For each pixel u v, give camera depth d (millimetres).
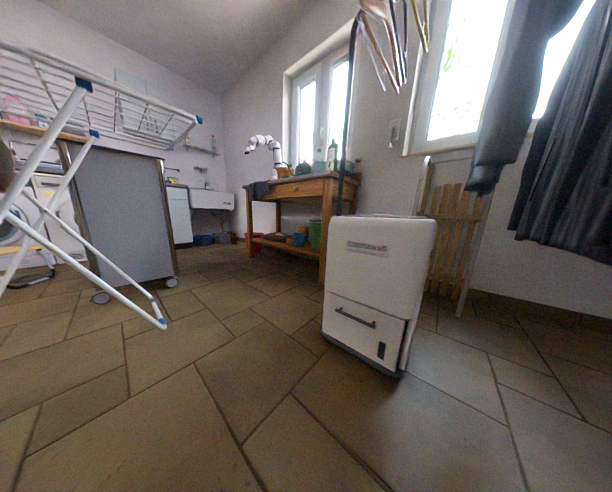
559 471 372
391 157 1349
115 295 614
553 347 739
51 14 1659
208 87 2695
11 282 1220
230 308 972
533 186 529
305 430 433
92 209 886
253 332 783
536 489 346
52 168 1492
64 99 1799
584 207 316
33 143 1711
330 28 1509
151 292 1133
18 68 1586
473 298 1148
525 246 972
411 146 1368
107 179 903
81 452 380
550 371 622
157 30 1851
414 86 1212
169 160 2552
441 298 1163
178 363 613
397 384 559
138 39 1953
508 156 323
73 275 1380
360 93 1427
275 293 1169
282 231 2361
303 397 511
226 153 3056
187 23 1775
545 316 957
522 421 464
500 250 1039
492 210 1036
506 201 994
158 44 2008
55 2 1609
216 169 3075
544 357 684
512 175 964
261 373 584
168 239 1141
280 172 1587
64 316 856
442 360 658
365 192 1526
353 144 1530
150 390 517
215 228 3248
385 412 478
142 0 1585
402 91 1238
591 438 430
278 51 1931
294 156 2171
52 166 1494
